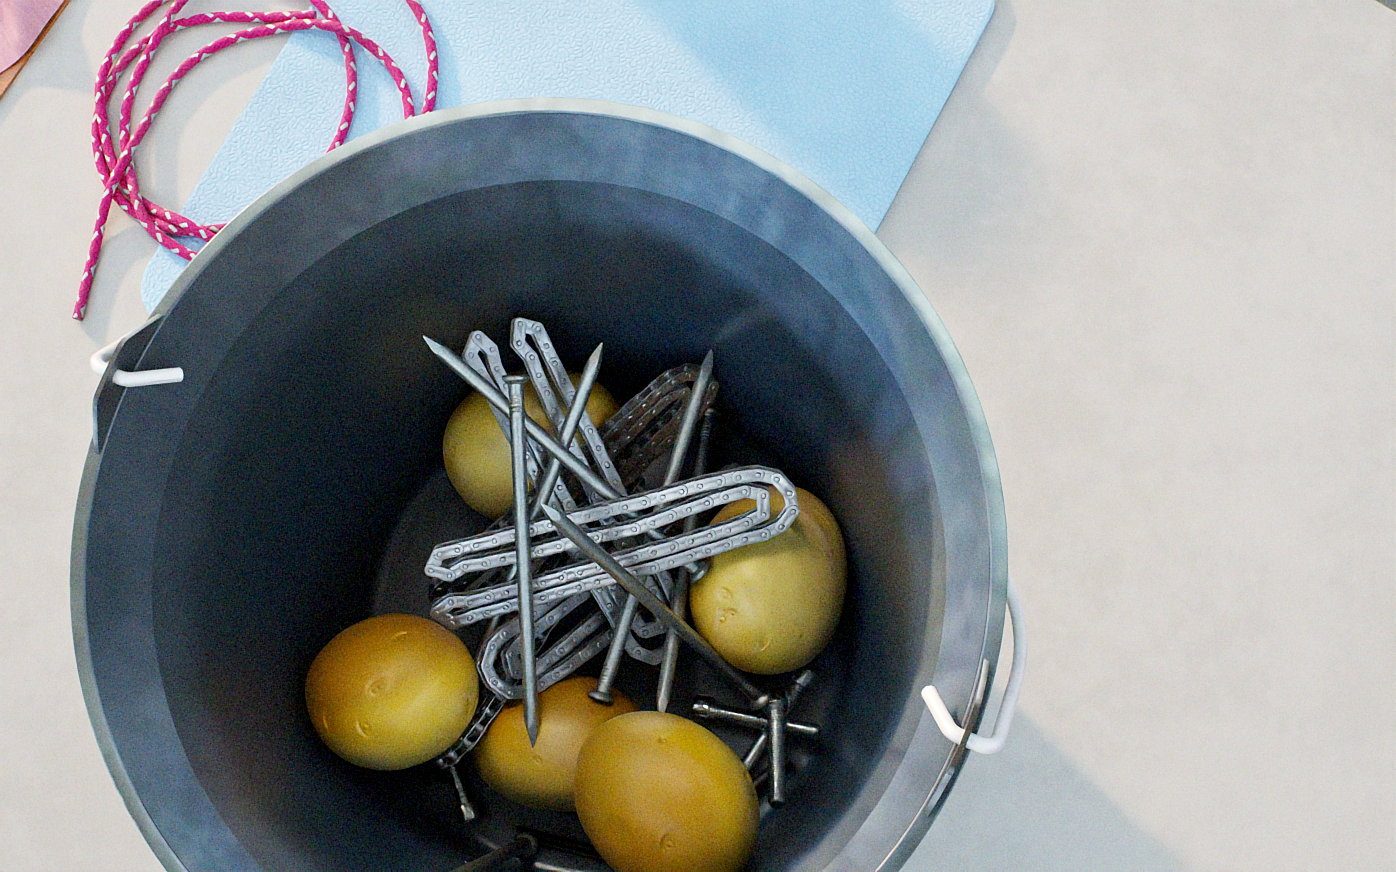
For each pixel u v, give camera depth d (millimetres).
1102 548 880
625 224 732
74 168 942
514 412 771
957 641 645
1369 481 883
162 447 686
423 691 754
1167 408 895
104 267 928
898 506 732
